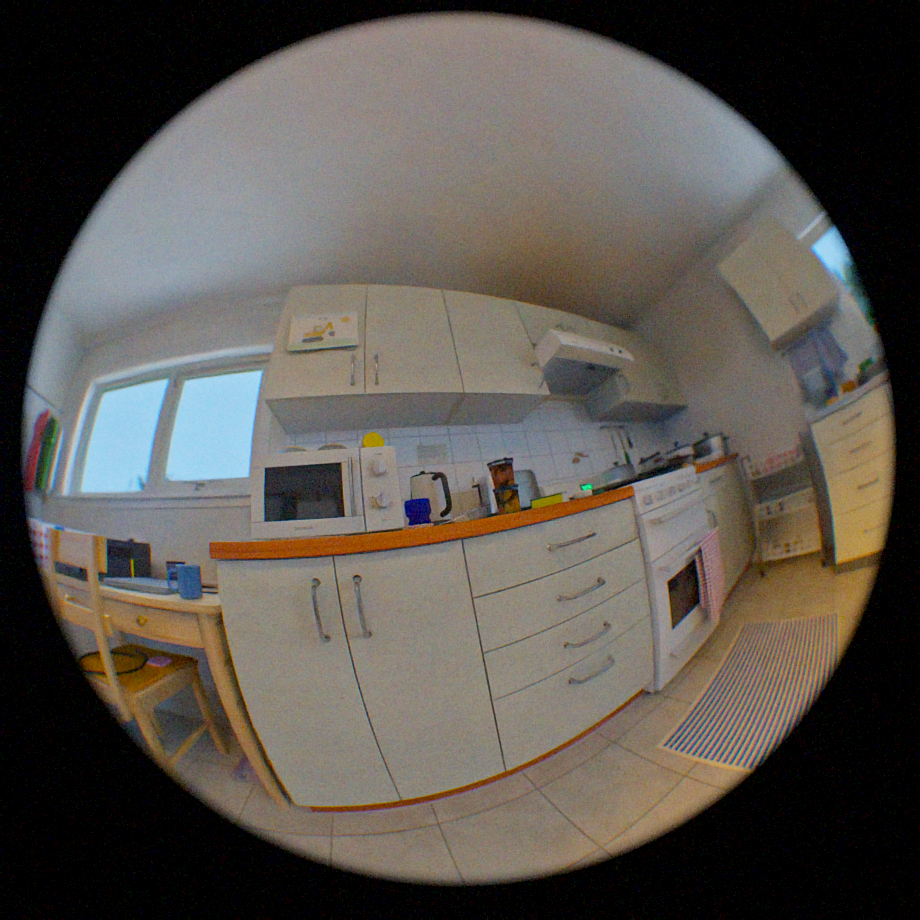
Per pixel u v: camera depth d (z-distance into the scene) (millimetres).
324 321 995
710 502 1024
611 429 1776
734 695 339
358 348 1021
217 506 896
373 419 1169
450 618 541
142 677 230
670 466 1327
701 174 643
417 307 1197
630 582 711
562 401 1707
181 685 355
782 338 794
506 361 1229
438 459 1303
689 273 1472
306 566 492
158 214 456
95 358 727
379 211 1031
